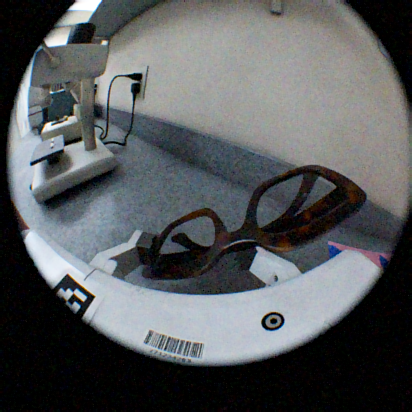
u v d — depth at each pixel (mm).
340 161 177
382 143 105
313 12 92
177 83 303
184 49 262
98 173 186
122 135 412
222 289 94
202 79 269
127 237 124
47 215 75
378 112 97
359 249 104
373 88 89
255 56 201
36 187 67
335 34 93
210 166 303
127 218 149
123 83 425
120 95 455
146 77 350
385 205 104
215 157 290
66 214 102
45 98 75
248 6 153
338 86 141
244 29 185
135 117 397
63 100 315
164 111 350
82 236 93
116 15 226
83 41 84
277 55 181
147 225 150
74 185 141
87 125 181
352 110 138
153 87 346
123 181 213
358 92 118
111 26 301
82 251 76
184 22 232
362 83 104
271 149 246
